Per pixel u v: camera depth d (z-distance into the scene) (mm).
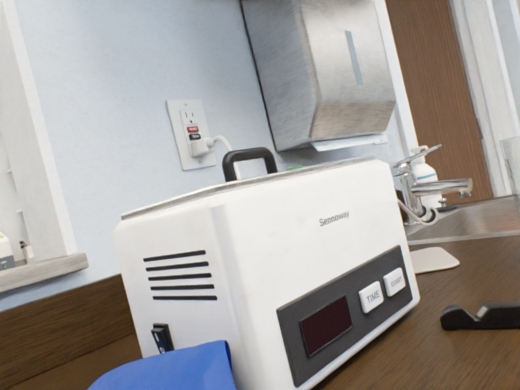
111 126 608
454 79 2024
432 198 1073
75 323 517
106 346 533
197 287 267
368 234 341
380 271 339
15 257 3559
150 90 661
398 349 317
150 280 307
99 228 574
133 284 328
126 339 543
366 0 903
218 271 250
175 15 716
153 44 678
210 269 255
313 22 757
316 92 741
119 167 607
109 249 580
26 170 580
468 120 2016
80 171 568
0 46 559
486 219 954
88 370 453
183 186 677
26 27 548
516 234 585
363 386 275
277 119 809
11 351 467
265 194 268
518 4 5863
